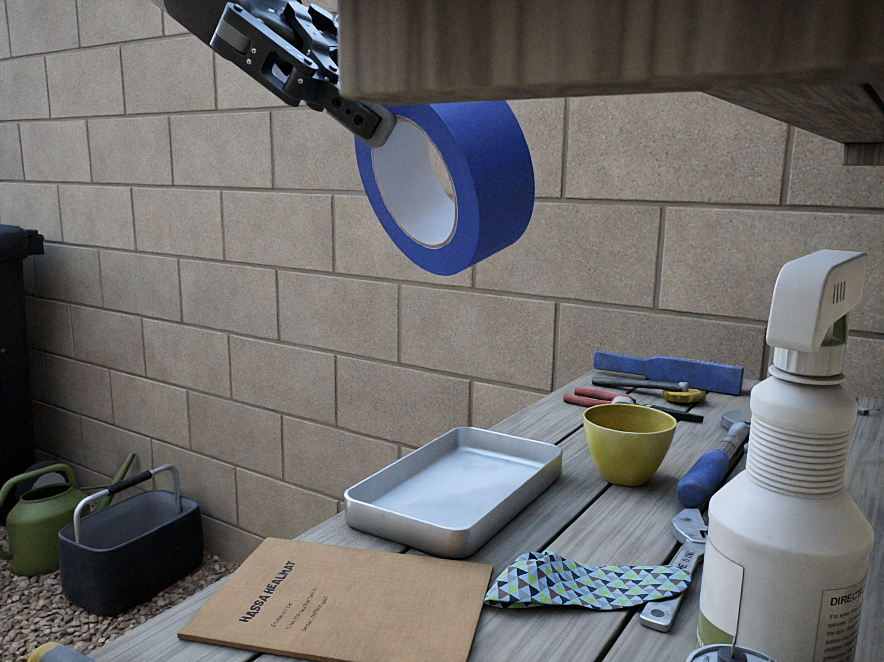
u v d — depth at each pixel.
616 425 0.858
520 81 0.135
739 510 0.422
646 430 0.847
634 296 1.422
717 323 1.343
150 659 0.511
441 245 0.435
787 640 0.408
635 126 1.363
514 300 1.569
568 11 0.128
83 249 2.432
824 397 0.398
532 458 0.852
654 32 0.121
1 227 2.314
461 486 0.791
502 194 0.397
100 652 0.518
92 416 2.581
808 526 0.399
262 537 2.184
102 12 2.162
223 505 2.254
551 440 0.938
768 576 0.406
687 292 1.364
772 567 0.404
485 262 1.593
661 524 0.717
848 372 1.238
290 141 1.845
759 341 1.308
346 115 0.407
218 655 0.516
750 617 0.416
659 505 0.758
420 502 0.751
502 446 0.870
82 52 2.248
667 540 0.686
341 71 0.157
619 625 0.558
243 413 2.126
